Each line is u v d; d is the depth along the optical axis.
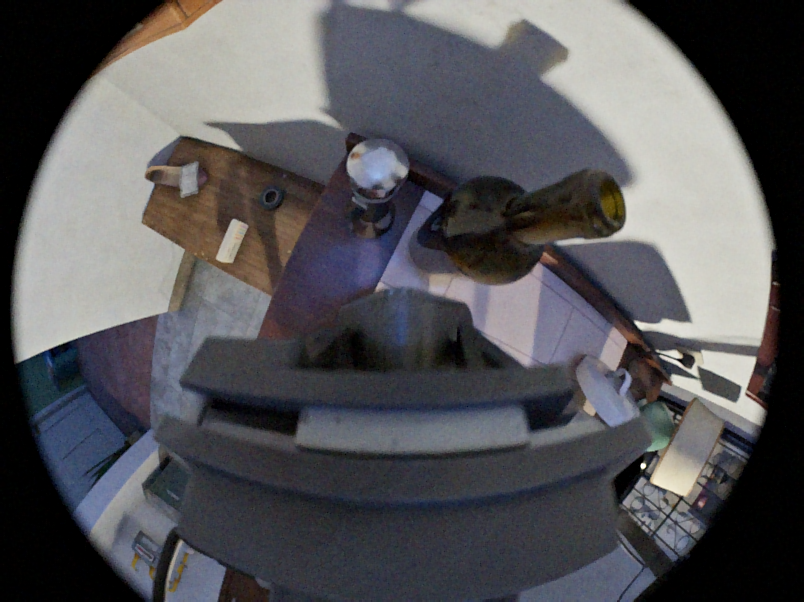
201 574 0.503
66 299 0.250
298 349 0.056
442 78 0.154
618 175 0.142
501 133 0.193
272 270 0.624
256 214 0.598
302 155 0.478
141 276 0.659
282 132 0.380
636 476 0.232
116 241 0.451
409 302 0.078
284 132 0.378
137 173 0.417
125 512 0.424
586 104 0.101
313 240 0.344
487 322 0.387
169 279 0.872
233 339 0.058
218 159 0.554
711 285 0.120
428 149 0.287
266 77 0.204
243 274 0.614
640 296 0.293
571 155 0.164
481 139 0.218
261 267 0.619
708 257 0.104
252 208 0.594
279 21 0.100
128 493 0.536
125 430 1.038
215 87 0.227
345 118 0.279
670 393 0.952
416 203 0.355
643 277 0.245
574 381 0.430
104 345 0.956
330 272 0.353
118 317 0.566
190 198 0.558
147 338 1.024
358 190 0.183
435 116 0.214
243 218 0.594
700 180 0.061
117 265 0.495
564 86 0.099
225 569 0.672
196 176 0.525
